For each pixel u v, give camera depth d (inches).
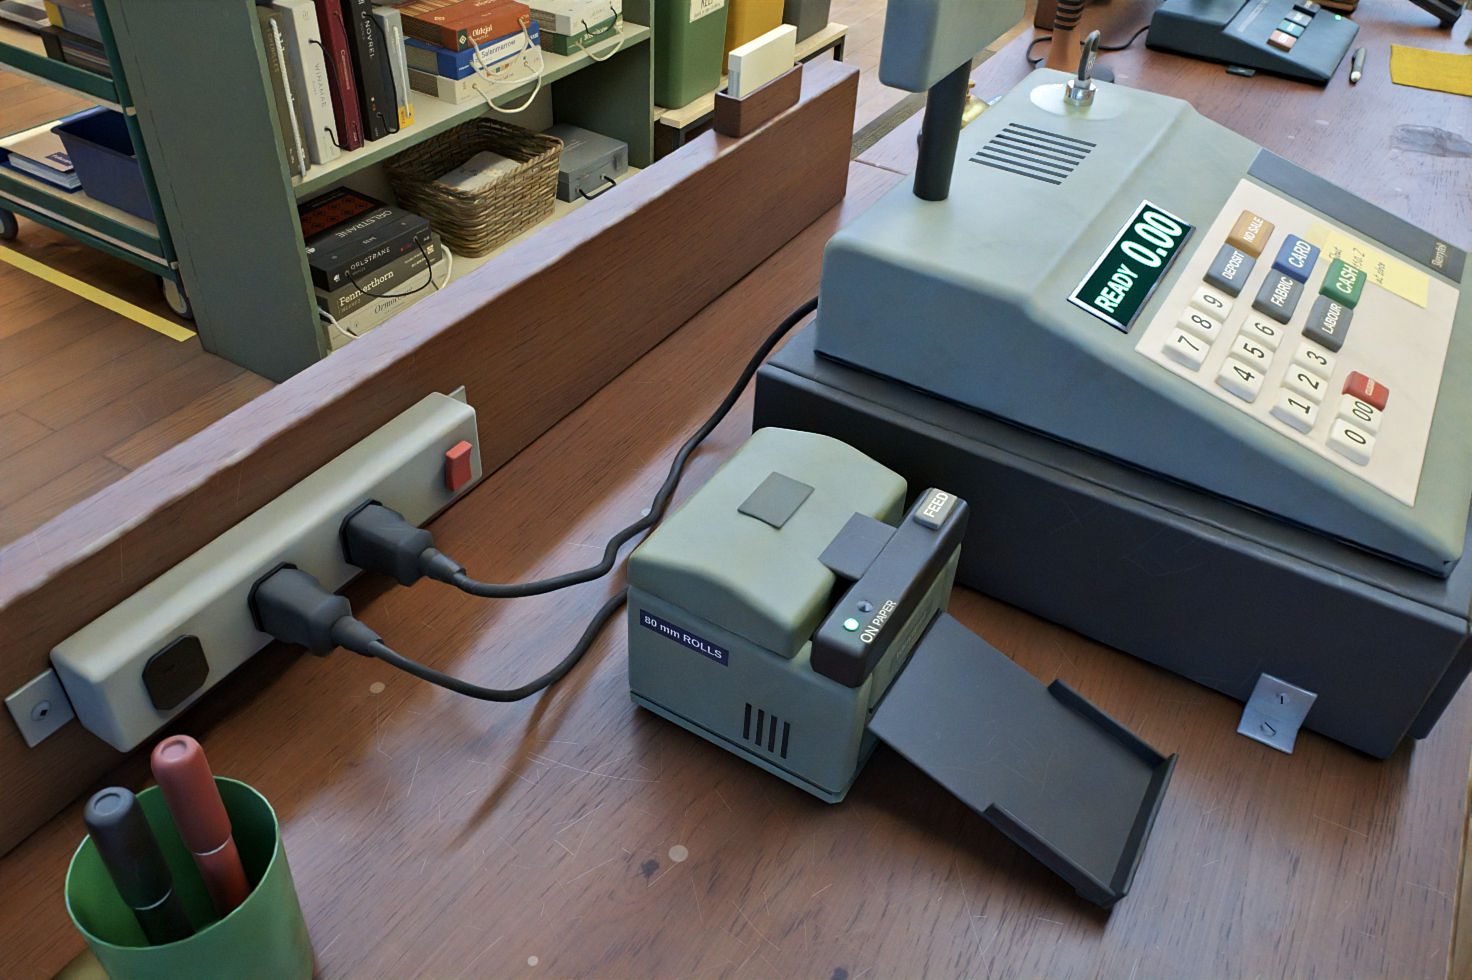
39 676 19.77
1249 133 50.47
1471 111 53.95
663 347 34.75
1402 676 22.50
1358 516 22.50
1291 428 23.18
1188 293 25.79
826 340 26.94
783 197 38.64
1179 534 23.40
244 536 22.14
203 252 89.87
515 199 104.97
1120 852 21.44
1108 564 24.69
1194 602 24.07
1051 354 24.09
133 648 19.87
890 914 20.66
